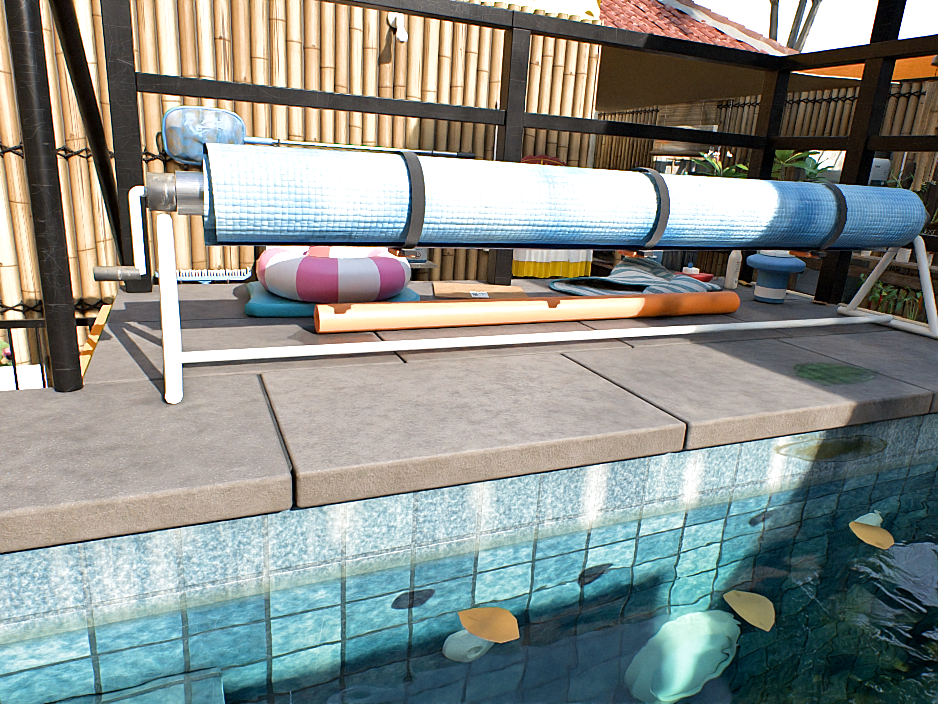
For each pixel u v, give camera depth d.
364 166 1.091
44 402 0.953
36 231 0.926
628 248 1.436
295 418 0.954
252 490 0.773
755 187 1.453
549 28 1.912
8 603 0.724
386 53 3.404
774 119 2.343
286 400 1.020
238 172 1.004
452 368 1.230
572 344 1.453
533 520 0.996
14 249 3.020
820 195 1.526
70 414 0.918
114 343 1.247
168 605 0.799
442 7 1.774
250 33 3.155
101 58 2.927
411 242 1.161
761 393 1.204
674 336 1.585
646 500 1.082
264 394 1.055
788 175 6.499
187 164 3.200
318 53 3.286
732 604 0.875
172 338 0.998
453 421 0.981
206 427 0.905
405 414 0.995
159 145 3.117
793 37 11.695
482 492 0.942
